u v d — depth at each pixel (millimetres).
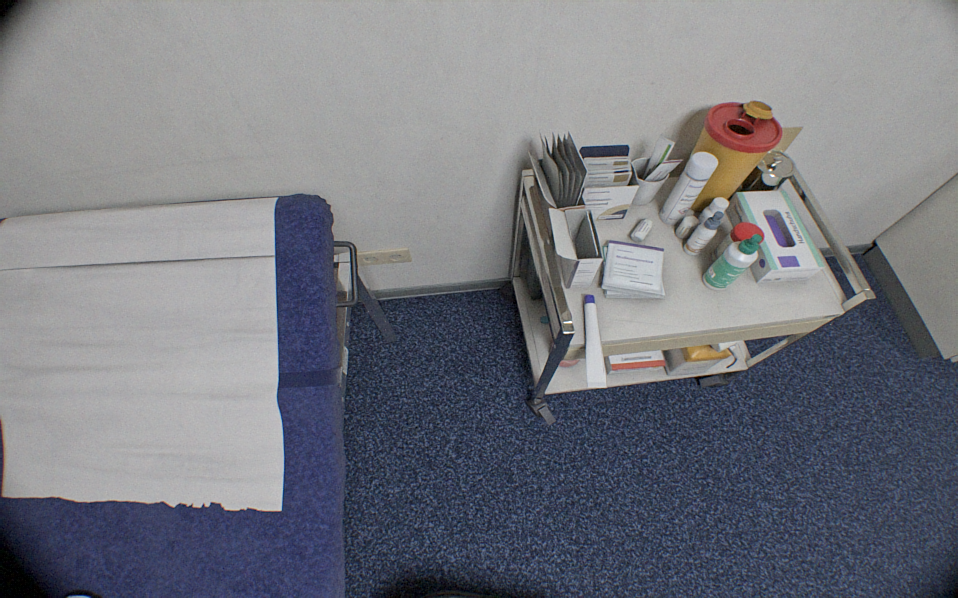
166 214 829
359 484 1371
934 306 1518
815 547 1287
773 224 1029
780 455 1430
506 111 962
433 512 1336
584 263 885
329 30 743
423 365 1564
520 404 1504
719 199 1000
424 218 1277
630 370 1323
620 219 1080
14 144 829
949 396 1527
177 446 795
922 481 1378
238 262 827
